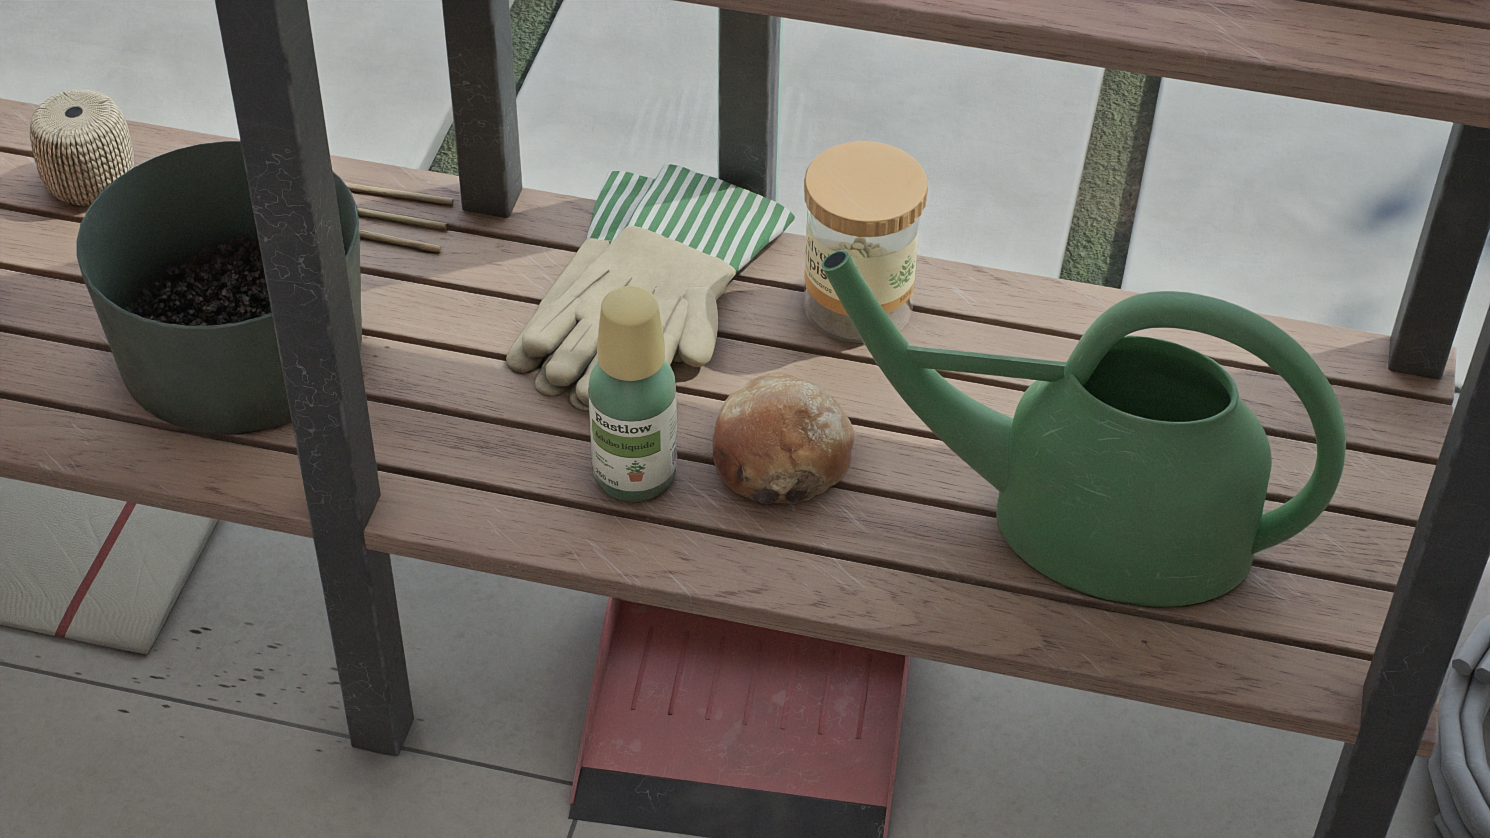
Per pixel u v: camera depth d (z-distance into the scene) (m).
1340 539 1.678
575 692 1.913
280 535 2.023
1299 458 1.731
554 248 1.886
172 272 1.806
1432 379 1.787
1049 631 1.618
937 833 1.825
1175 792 1.853
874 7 1.246
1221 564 1.608
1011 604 1.634
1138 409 1.666
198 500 1.693
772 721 1.891
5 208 1.910
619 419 1.628
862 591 1.641
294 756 1.867
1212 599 1.639
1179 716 1.903
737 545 1.668
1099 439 1.554
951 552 1.666
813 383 1.777
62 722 1.887
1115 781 1.860
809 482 1.680
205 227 1.819
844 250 1.577
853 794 1.843
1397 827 1.833
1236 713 1.586
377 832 1.820
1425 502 1.448
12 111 1.984
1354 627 1.624
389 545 1.677
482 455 1.724
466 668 1.928
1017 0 1.246
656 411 1.629
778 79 1.862
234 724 1.888
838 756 1.868
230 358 1.667
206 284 1.802
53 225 1.888
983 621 1.624
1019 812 1.839
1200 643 1.613
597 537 1.671
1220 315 1.497
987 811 1.839
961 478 1.713
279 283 1.506
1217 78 1.226
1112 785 1.857
